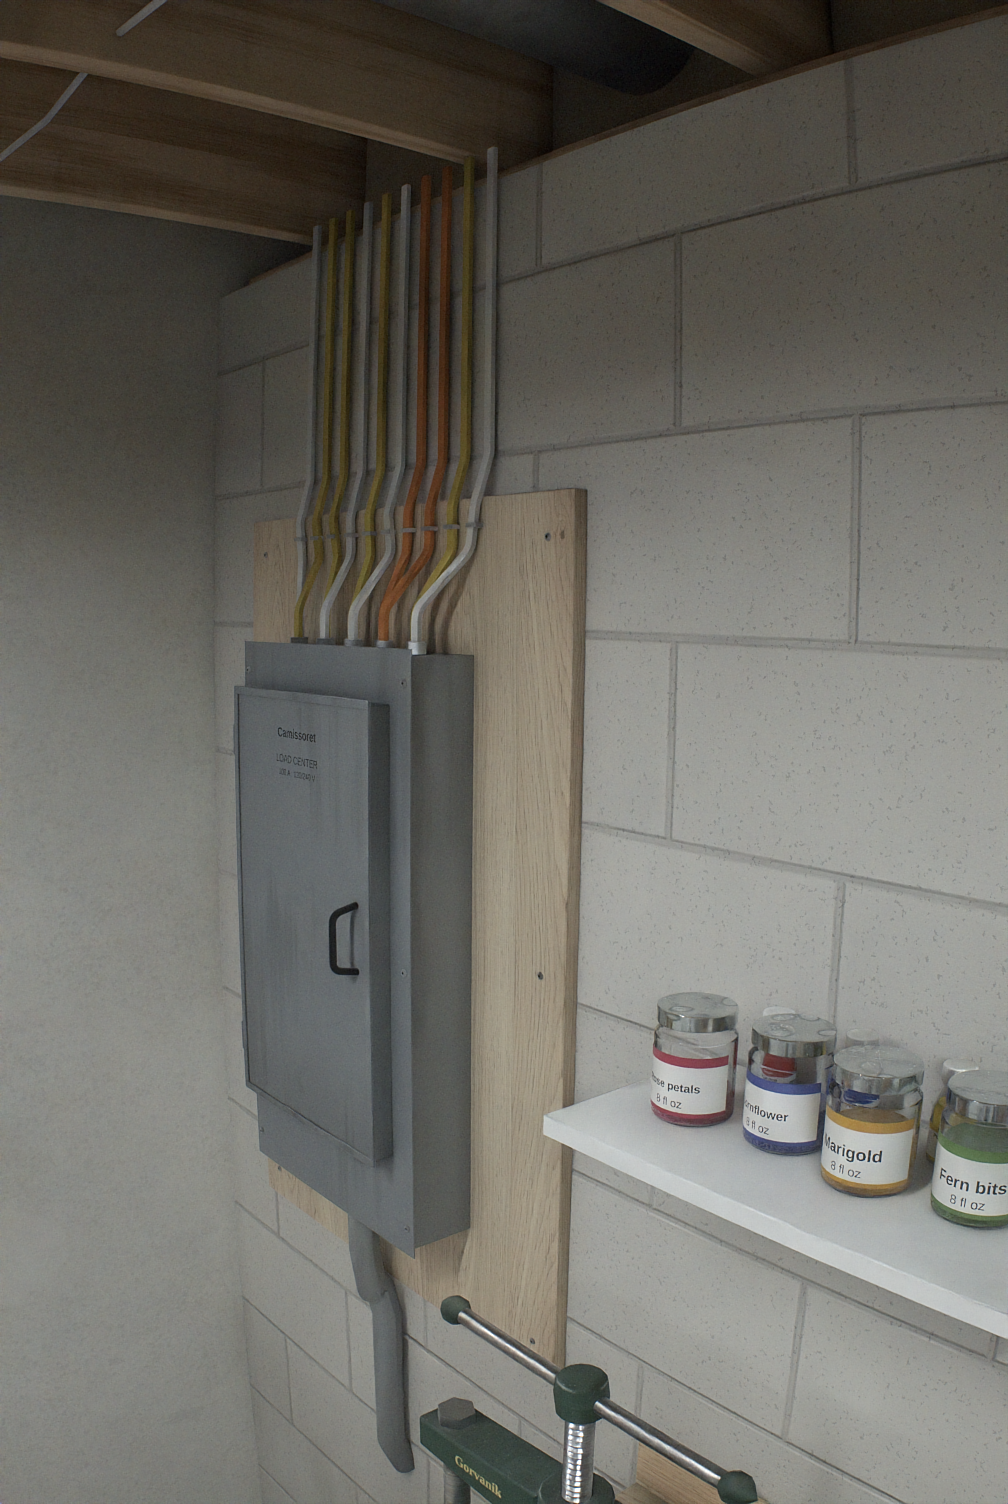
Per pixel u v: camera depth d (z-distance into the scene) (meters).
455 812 1.353
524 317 1.269
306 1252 1.815
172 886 1.871
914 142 0.889
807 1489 1.071
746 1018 1.108
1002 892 0.899
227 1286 2.003
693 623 1.124
